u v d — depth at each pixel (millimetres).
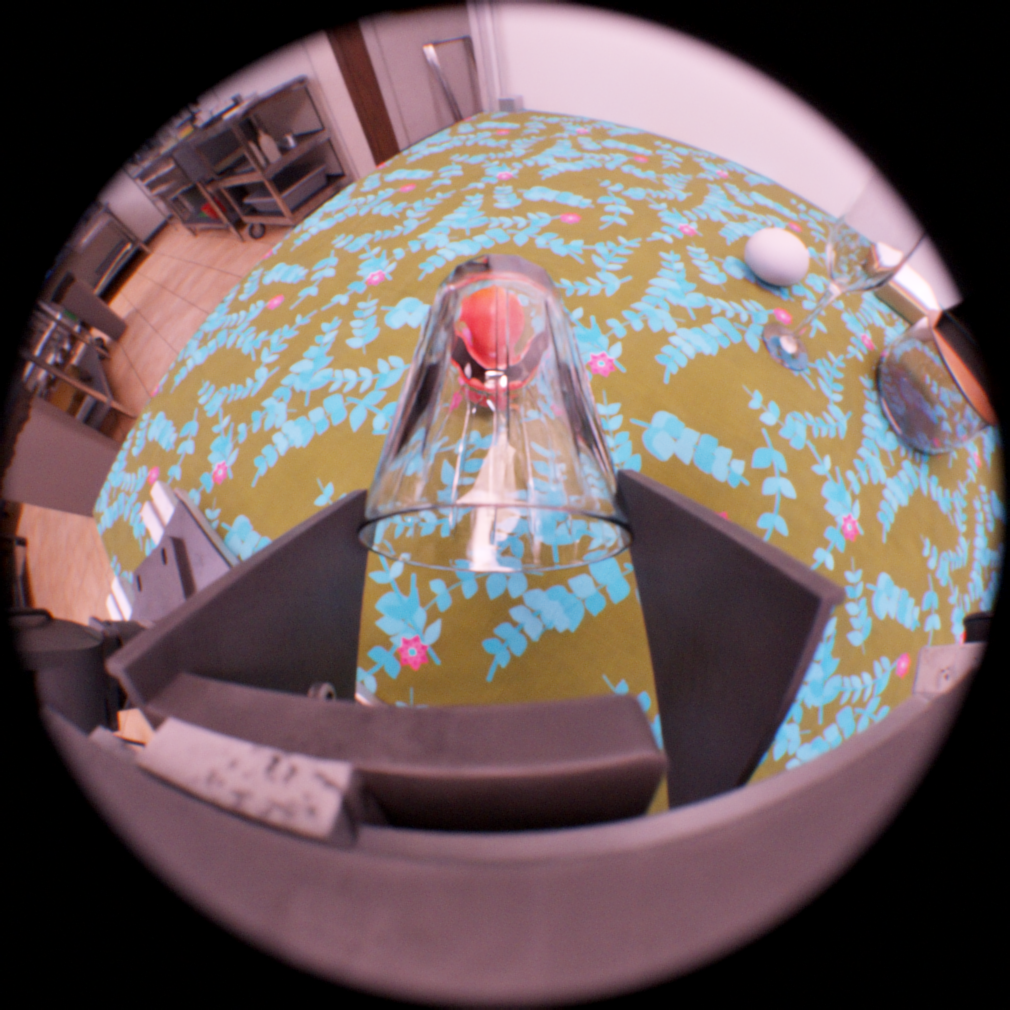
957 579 164
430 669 214
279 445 270
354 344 289
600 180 332
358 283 313
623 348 258
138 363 1496
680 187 322
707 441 232
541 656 210
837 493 209
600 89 340
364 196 375
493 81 374
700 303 265
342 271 323
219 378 307
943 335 61
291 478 260
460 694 208
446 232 321
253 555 50
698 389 243
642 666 201
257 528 253
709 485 224
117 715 107
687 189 320
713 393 241
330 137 1071
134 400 1392
